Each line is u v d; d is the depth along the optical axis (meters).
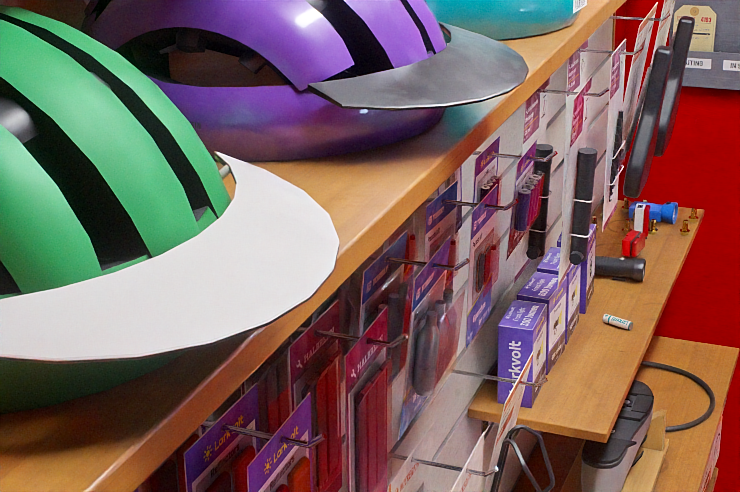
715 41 2.433
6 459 0.385
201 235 0.431
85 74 0.437
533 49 0.837
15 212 0.396
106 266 0.421
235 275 0.415
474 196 1.339
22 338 0.377
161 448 0.404
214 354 0.445
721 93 2.470
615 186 1.848
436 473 1.600
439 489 1.621
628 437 1.930
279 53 0.623
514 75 0.662
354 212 0.569
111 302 0.392
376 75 0.628
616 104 1.770
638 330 1.890
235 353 0.447
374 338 0.971
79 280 0.402
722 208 2.563
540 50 0.833
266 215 0.457
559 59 0.844
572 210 1.624
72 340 0.378
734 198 2.544
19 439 0.396
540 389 1.731
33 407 0.412
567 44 0.860
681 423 2.173
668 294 2.012
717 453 2.552
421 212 1.418
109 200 0.422
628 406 2.016
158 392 0.421
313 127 0.631
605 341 1.861
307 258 0.436
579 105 1.547
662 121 2.140
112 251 0.436
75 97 0.423
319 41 0.625
